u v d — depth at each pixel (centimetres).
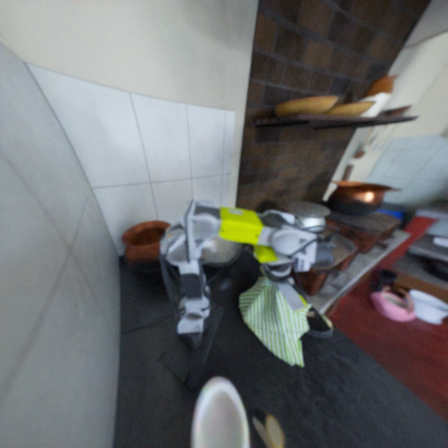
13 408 14.5
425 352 124.6
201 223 24.1
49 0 42.7
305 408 36.0
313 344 44.7
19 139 24.4
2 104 24.6
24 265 17.1
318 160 135.7
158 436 32.9
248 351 42.2
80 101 48.1
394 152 200.4
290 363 40.0
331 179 166.0
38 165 26.2
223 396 33.7
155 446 32.2
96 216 51.2
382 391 39.8
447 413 104.0
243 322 47.8
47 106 44.0
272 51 73.7
